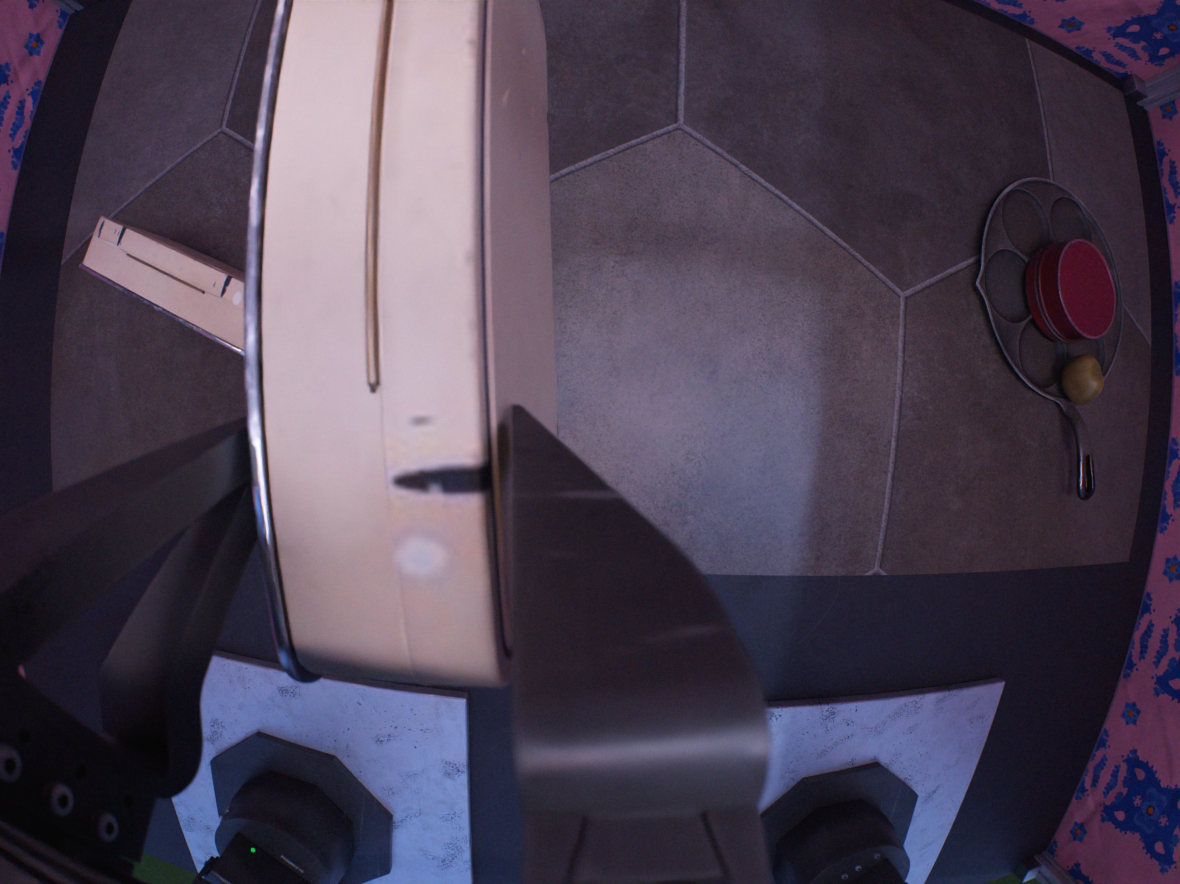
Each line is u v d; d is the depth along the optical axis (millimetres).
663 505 463
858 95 440
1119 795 437
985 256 445
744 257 450
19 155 403
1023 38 436
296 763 450
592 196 442
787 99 439
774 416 461
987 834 516
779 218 448
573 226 444
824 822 447
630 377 455
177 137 421
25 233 419
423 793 465
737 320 453
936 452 468
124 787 55
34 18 339
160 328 437
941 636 484
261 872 358
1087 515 481
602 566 57
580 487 74
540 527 64
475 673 93
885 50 436
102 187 421
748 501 466
